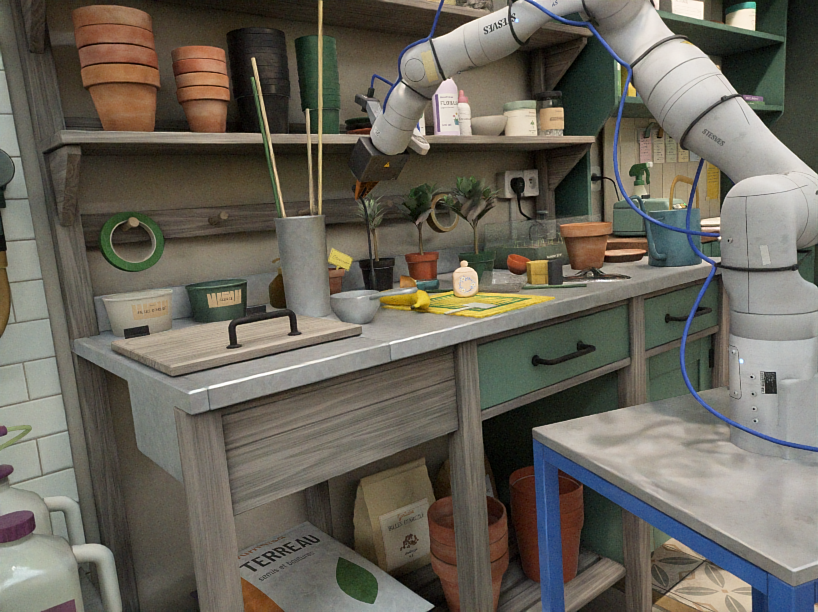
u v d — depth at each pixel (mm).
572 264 1680
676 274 1474
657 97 856
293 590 1186
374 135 1212
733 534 612
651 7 950
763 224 734
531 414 1698
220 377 831
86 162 1267
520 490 1578
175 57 1216
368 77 1669
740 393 792
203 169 1413
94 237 1247
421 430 1058
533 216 2122
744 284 766
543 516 928
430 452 1906
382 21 1556
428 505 1615
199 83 1212
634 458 796
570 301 1233
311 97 1381
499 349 1163
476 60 1060
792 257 723
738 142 811
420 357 1042
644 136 2425
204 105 1226
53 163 1142
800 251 772
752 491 693
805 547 584
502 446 1803
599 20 946
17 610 832
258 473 875
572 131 2027
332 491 1694
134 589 1320
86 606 1124
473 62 1065
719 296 1675
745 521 634
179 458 919
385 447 1012
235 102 1448
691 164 2673
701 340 1672
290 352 948
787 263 726
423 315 1172
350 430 966
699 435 854
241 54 1289
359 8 1443
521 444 1744
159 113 1347
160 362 877
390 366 1004
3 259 1138
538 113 1898
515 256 1674
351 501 1735
